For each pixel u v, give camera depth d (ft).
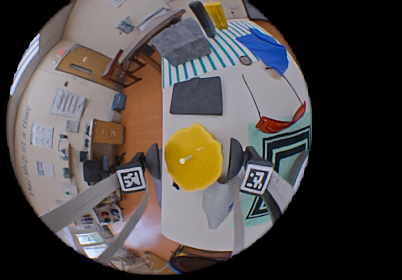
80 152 4.438
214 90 0.578
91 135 4.047
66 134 3.983
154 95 4.804
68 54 3.393
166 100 0.935
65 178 3.143
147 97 5.183
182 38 0.544
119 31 4.305
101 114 6.355
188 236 0.387
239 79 0.473
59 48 2.354
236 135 0.467
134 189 0.178
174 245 1.713
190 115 0.730
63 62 3.249
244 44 0.363
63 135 3.737
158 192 2.971
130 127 5.780
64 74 3.629
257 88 0.368
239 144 0.175
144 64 6.285
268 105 0.306
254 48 0.297
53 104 3.177
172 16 1.478
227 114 0.531
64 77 3.684
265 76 0.297
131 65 8.599
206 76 0.675
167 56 0.765
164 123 0.897
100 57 6.098
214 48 0.620
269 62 0.222
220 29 0.535
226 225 0.256
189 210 0.523
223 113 0.553
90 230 5.056
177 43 0.601
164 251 1.647
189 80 0.740
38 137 2.072
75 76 4.464
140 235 3.289
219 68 0.591
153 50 5.825
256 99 0.379
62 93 3.719
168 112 0.889
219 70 0.593
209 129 0.607
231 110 0.514
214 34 0.550
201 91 0.650
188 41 0.554
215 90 0.573
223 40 0.537
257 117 0.371
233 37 0.444
